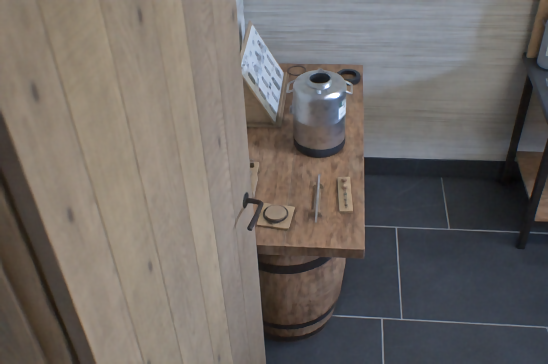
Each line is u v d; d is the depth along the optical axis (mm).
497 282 3073
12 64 848
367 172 3710
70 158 1018
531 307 2954
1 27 817
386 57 3233
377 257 3226
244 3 3120
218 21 1565
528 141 3476
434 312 2954
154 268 1409
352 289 3076
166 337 1542
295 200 2499
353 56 3248
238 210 1975
